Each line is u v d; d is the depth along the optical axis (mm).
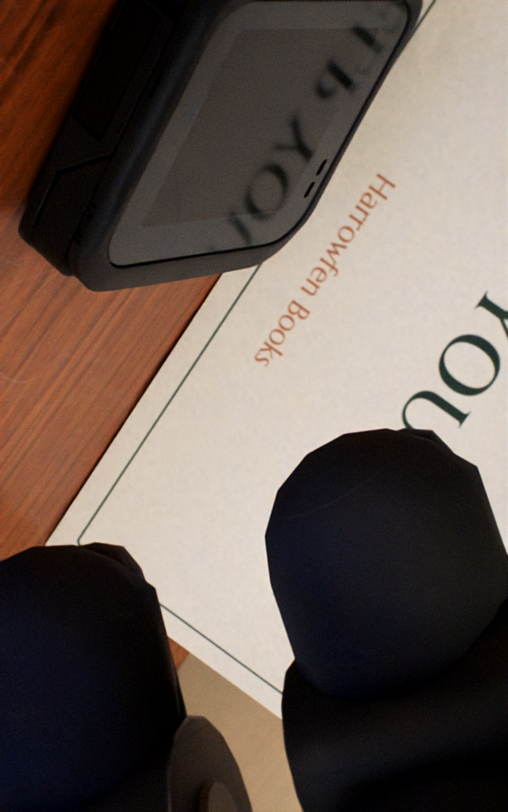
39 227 323
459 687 130
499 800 127
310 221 382
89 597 133
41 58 308
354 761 132
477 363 379
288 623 136
